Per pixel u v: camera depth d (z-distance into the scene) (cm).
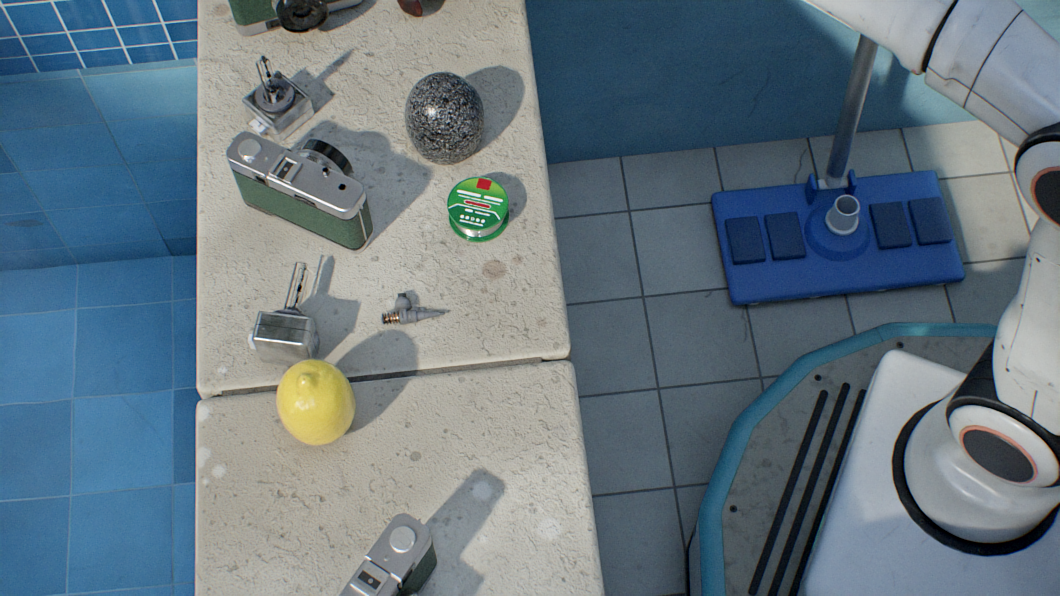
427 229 111.6
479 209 110.0
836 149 196.5
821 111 210.3
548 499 100.9
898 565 135.0
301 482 101.8
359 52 119.9
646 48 191.7
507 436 103.2
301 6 115.6
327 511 100.7
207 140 115.9
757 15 187.9
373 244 111.0
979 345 170.7
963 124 217.1
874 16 94.3
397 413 104.2
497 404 104.4
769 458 164.4
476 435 103.3
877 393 143.8
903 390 143.5
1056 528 136.5
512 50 119.7
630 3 182.7
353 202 105.0
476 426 103.6
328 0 119.8
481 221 109.5
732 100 205.2
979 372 121.9
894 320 201.6
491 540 99.5
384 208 112.6
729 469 163.9
